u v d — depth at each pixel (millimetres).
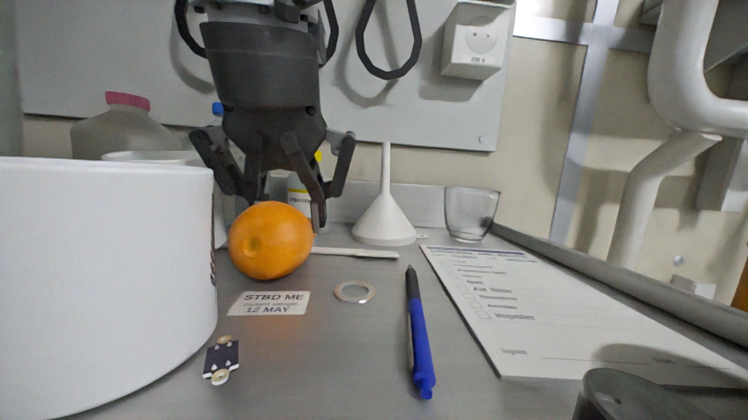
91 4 344
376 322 154
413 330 136
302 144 196
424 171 437
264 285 191
